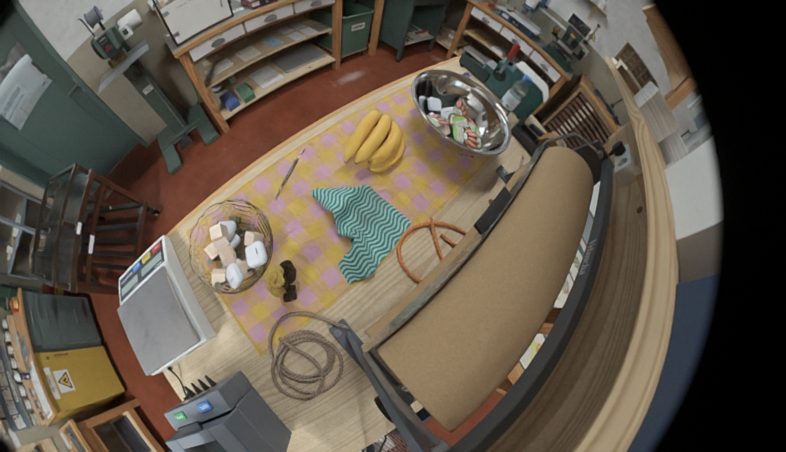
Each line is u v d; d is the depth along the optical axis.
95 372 0.850
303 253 0.515
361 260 0.471
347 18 1.351
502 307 0.211
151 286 0.403
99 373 0.884
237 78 1.676
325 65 1.879
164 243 0.472
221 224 0.449
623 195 0.209
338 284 0.497
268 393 0.429
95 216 0.829
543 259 0.219
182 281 0.456
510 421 0.119
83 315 1.066
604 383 0.077
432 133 0.533
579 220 0.231
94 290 0.775
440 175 0.567
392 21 1.532
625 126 0.242
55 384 0.400
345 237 0.524
